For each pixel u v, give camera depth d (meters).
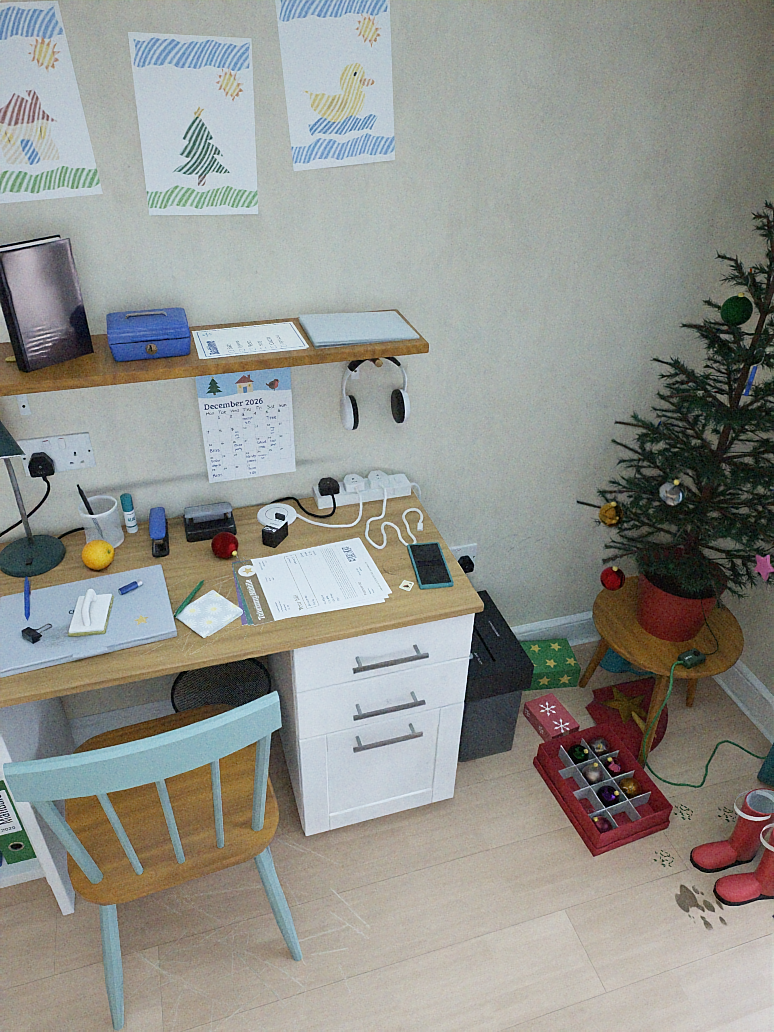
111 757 1.078
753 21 1.588
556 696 2.356
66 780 1.084
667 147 1.687
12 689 1.355
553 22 1.473
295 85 1.398
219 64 1.344
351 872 1.868
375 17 1.376
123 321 1.415
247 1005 1.618
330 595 1.582
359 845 1.928
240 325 1.597
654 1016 1.617
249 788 1.542
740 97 1.673
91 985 1.644
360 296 1.665
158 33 1.292
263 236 1.532
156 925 1.752
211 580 1.618
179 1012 1.604
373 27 1.384
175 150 1.398
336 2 1.345
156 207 1.441
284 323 1.608
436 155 1.546
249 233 1.521
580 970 1.691
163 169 1.409
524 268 1.746
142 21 1.279
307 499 1.886
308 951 1.712
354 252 1.606
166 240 1.481
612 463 2.171
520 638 2.459
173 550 1.702
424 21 1.405
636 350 1.973
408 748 1.806
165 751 1.108
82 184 1.383
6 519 1.706
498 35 1.456
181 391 1.662
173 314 1.452
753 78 1.657
